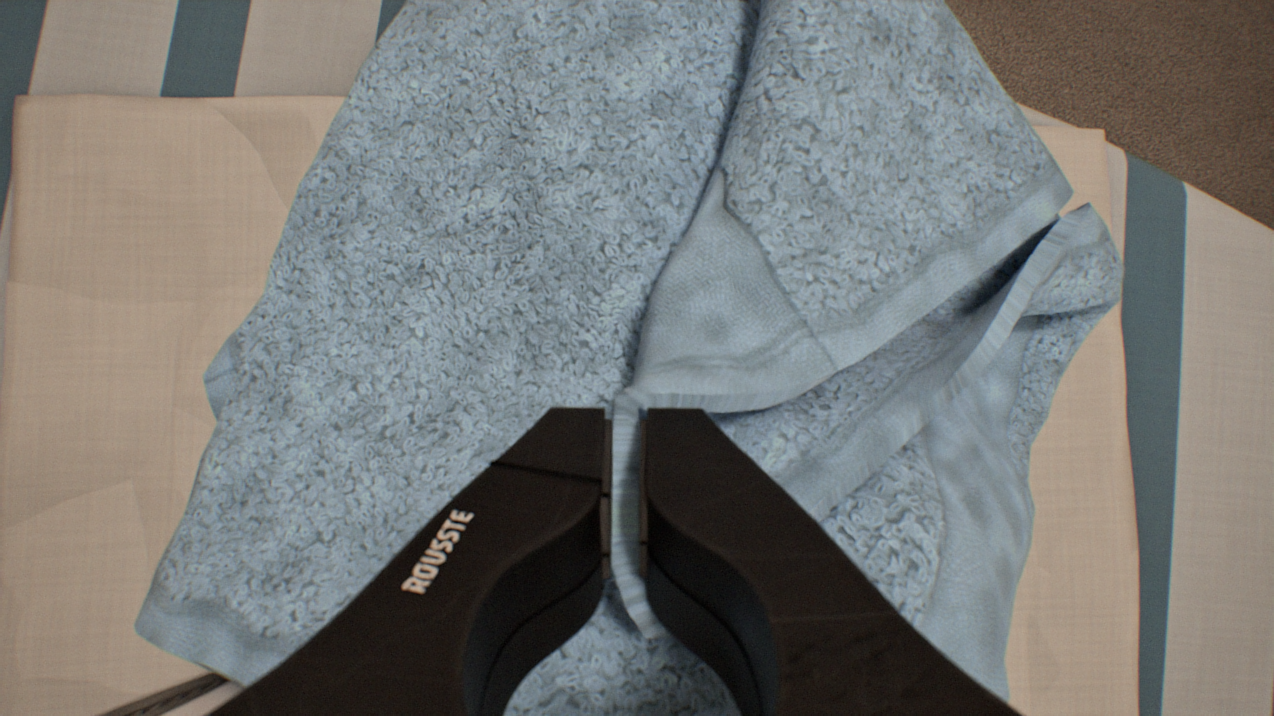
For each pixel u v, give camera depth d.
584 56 0.161
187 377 0.185
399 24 0.177
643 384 0.126
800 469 0.137
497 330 0.161
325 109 0.192
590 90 0.159
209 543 0.153
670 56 0.165
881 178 0.148
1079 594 0.197
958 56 0.162
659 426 0.115
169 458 0.183
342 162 0.170
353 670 0.079
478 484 0.104
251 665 0.135
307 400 0.162
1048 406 0.194
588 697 0.122
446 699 0.077
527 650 0.103
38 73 0.190
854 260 0.144
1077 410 0.201
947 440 0.156
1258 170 1.159
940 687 0.078
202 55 0.193
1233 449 0.206
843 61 0.145
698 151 0.163
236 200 0.189
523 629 0.100
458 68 0.168
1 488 0.179
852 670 0.080
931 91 0.156
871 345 0.141
